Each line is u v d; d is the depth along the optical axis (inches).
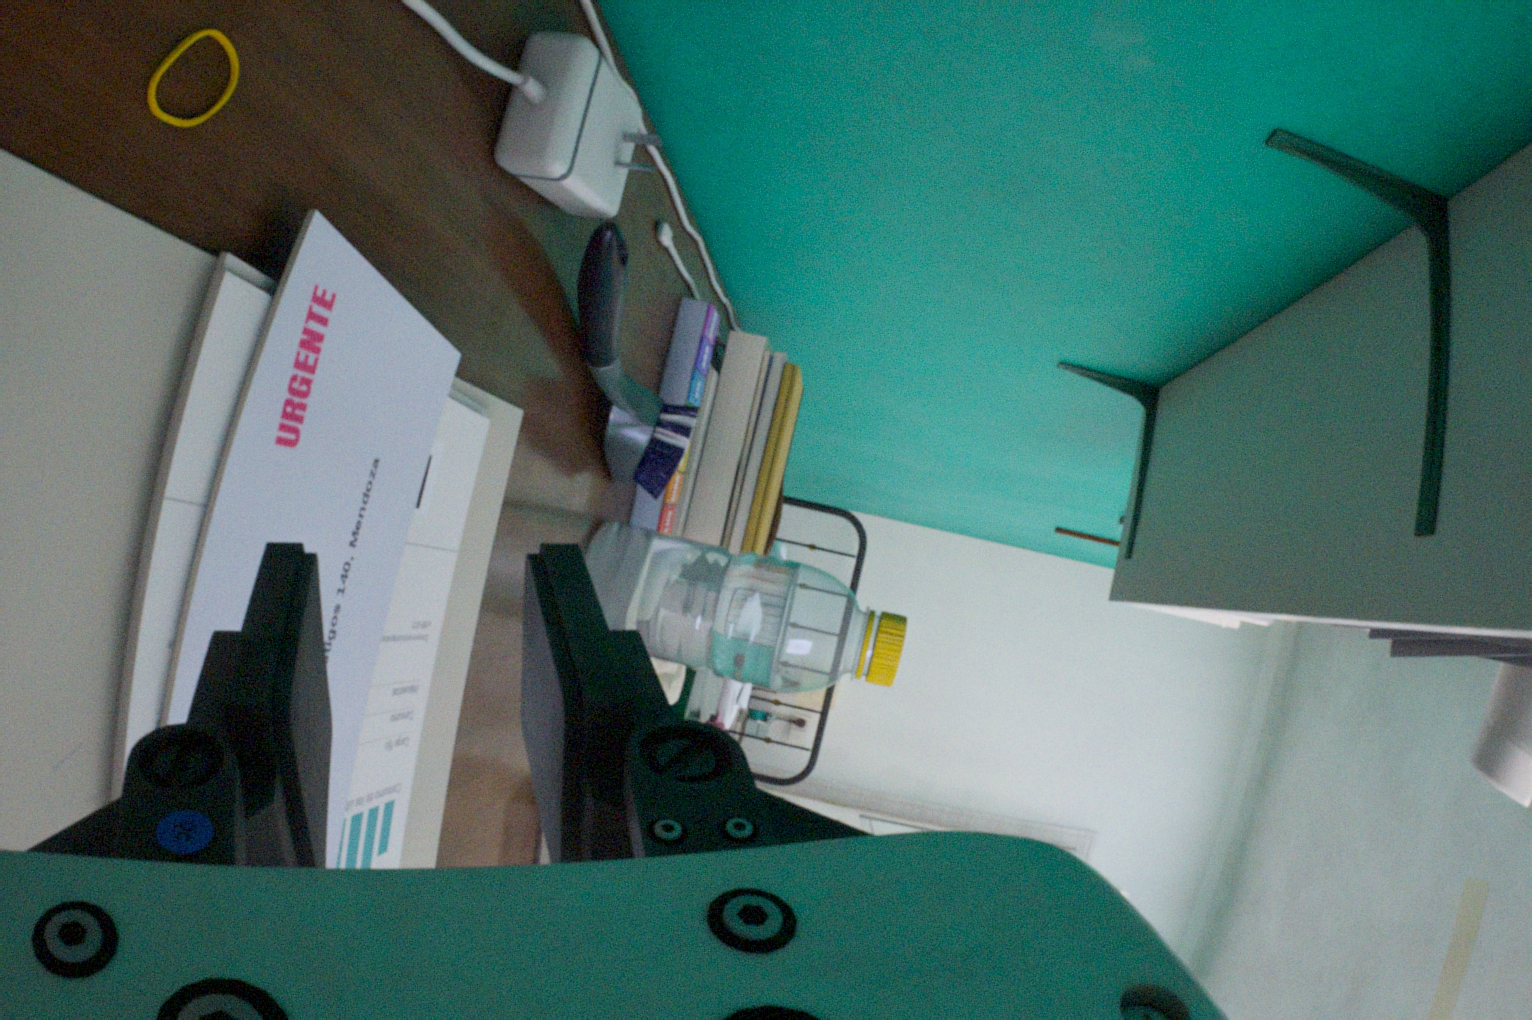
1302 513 21.51
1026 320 33.70
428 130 11.69
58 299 5.96
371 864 13.77
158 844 2.55
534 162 13.67
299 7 8.08
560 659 4.05
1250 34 13.20
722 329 36.70
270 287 8.92
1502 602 12.08
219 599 8.77
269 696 3.33
